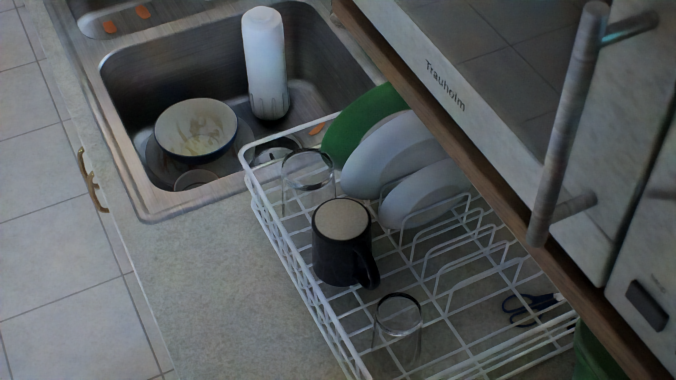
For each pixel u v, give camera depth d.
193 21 1.522
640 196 0.477
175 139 1.547
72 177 2.502
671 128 0.424
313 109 1.642
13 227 2.377
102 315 2.179
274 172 1.272
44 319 2.173
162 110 1.598
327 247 1.052
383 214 1.091
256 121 1.622
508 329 1.090
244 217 1.219
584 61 0.399
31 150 2.579
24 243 2.339
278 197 1.244
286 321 1.101
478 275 1.028
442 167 1.060
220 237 1.195
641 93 0.435
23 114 2.686
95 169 1.285
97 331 2.148
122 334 2.141
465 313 1.107
